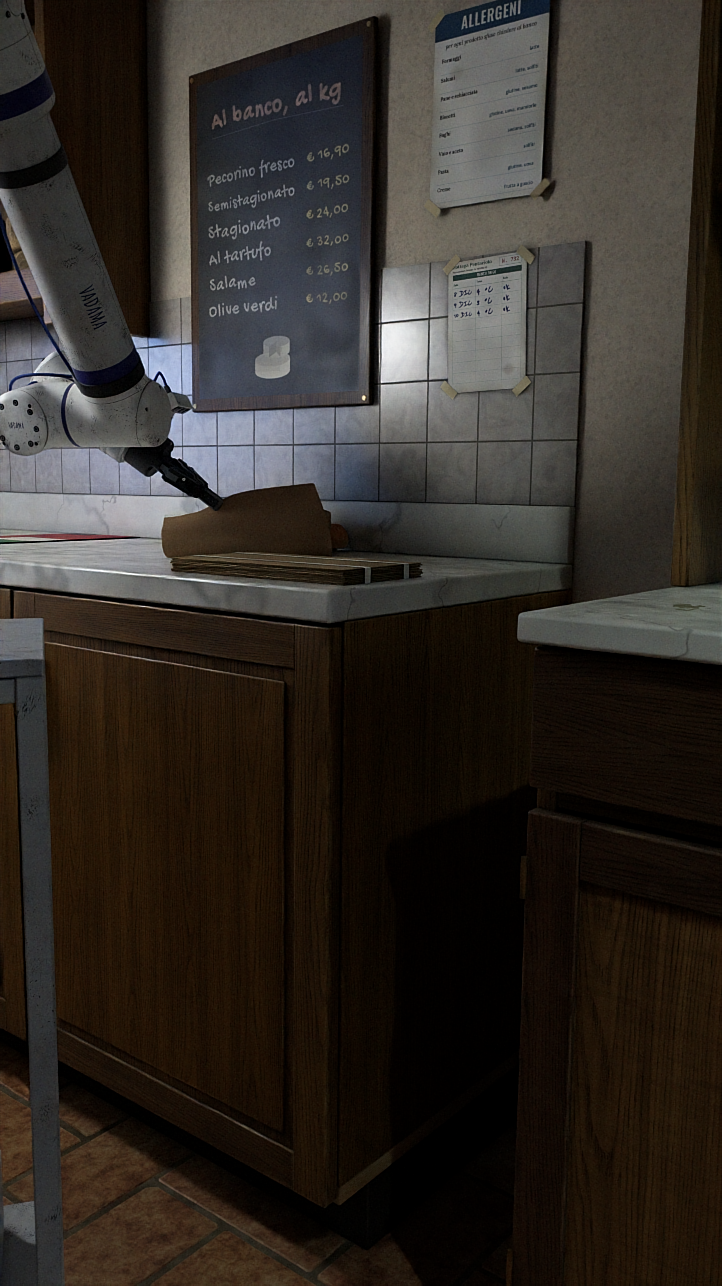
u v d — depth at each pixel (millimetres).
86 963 1647
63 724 1618
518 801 1657
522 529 1746
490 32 1699
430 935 1502
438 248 1814
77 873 1636
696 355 1300
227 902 1431
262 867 1383
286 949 1377
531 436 1734
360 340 1909
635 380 1623
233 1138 1474
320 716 1291
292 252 1984
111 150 2149
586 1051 1091
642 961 1041
